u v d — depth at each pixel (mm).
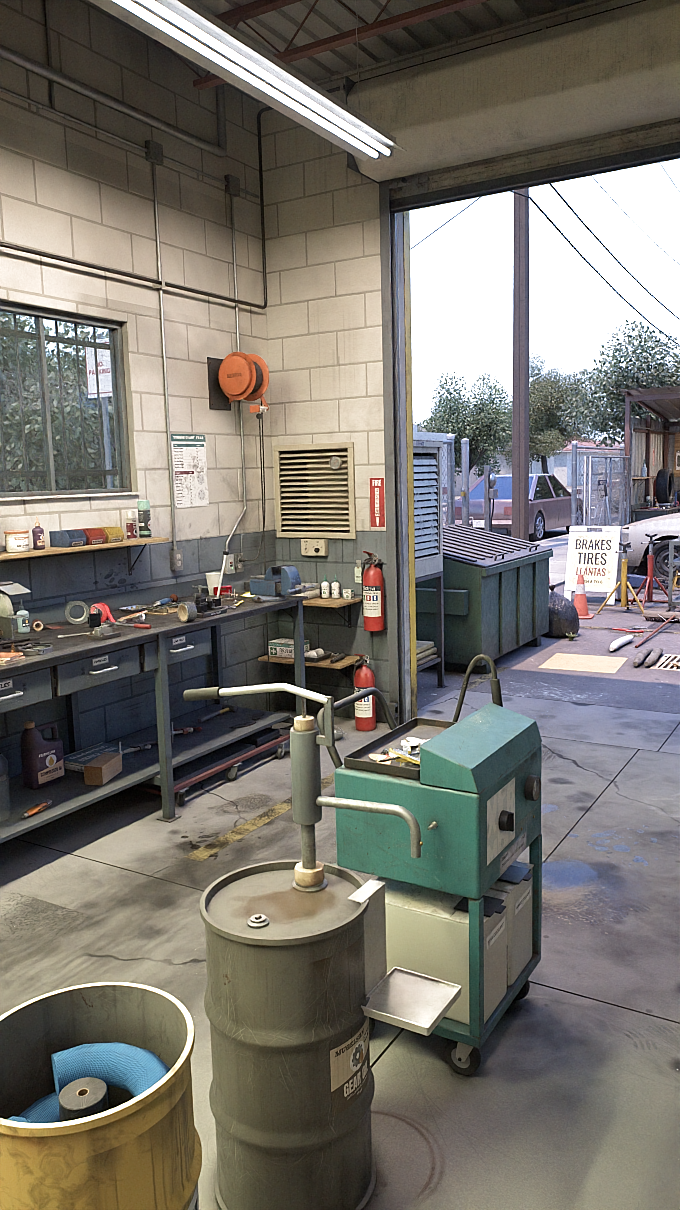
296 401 5682
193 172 5043
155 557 4941
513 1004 2656
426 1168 2040
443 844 2239
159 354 4884
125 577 4750
